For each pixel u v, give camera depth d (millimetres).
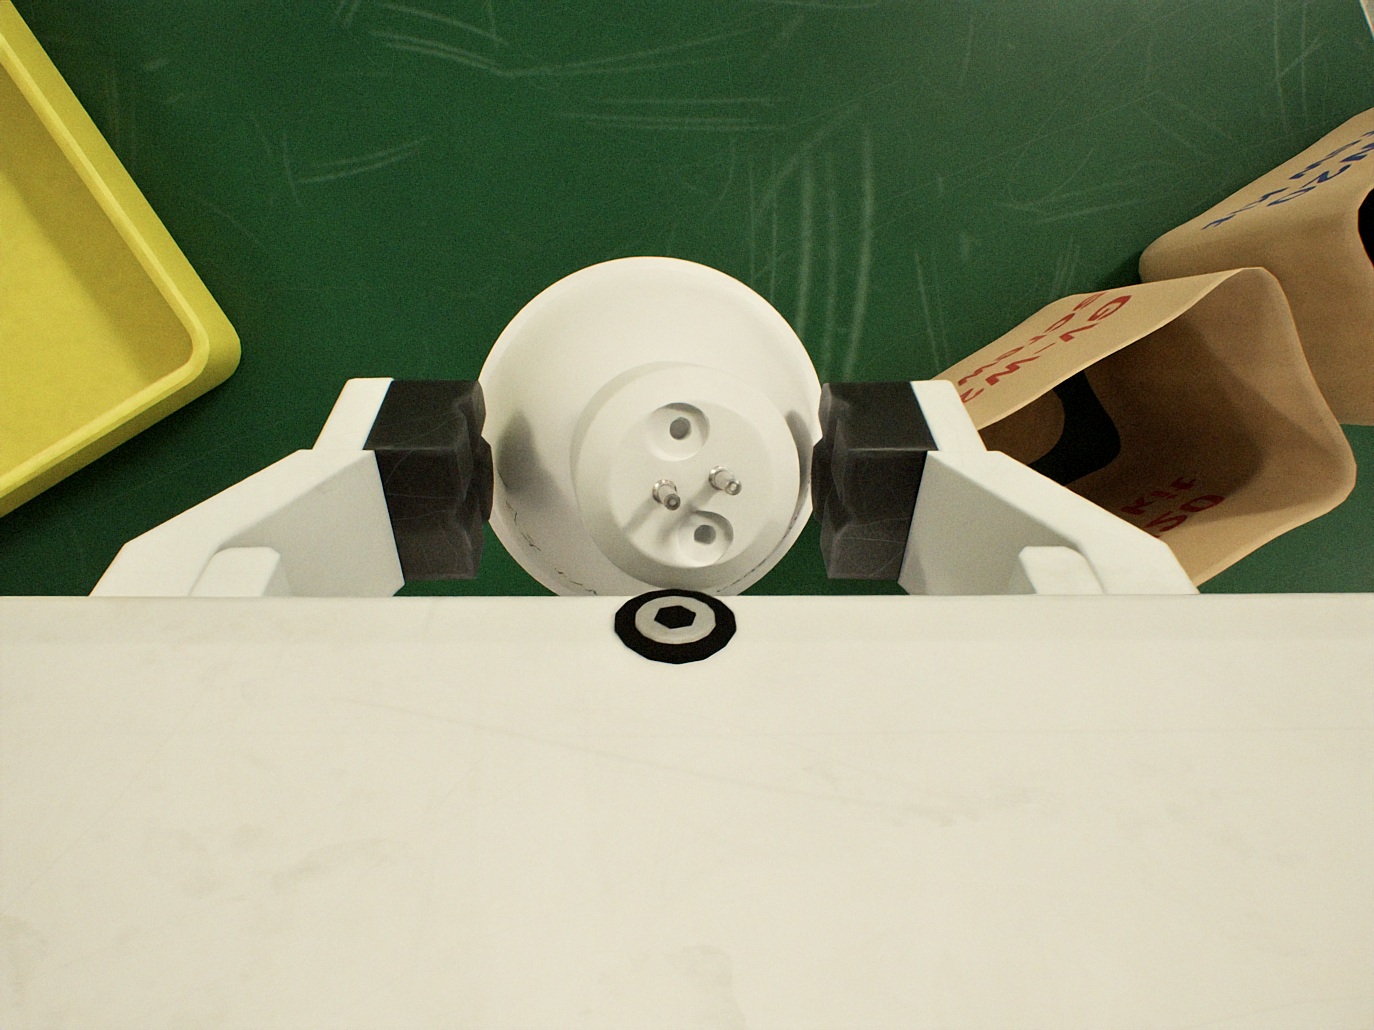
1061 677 59
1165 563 80
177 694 57
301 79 191
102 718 55
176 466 202
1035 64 206
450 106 195
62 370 193
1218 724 56
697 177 203
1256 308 160
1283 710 57
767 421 86
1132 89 209
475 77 195
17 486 180
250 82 190
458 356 204
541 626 62
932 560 100
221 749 54
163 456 202
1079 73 207
